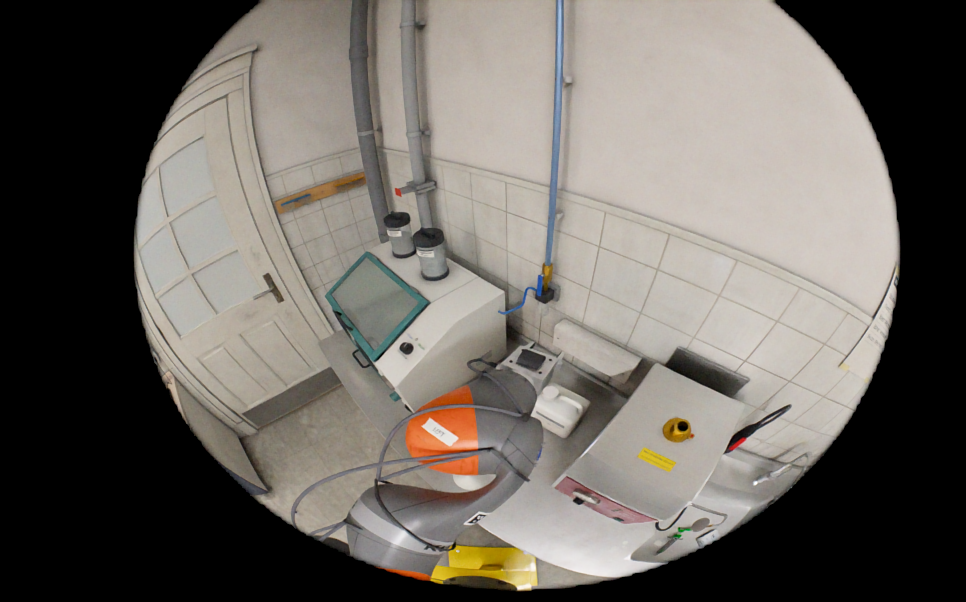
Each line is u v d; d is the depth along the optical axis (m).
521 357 0.497
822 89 0.220
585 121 0.584
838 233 0.313
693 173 0.486
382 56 0.947
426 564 0.147
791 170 0.348
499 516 0.559
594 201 0.657
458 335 0.827
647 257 0.630
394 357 0.773
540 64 0.576
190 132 0.591
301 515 0.726
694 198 0.506
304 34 0.780
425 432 0.291
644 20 0.379
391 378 0.733
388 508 0.205
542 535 0.494
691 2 0.295
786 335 0.447
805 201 0.349
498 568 0.645
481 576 0.372
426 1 0.659
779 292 0.438
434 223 1.205
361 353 1.018
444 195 1.061
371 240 1.591
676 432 0.472
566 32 0.491
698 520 0.509
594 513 0.553
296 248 1.264
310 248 1.325
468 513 0.225
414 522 0.195
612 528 0.492
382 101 1.089
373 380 0.974
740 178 0.426
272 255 1.164
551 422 0.774
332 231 1.388
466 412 0.316
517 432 0.304
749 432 0.429
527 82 0.623
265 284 1.189
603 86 0.515
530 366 0.487
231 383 1.093
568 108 0.594
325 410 1.578
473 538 0.917
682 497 0.345
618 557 0.369
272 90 0.840
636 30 0.403
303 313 1.403
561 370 1.041
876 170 0.187
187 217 0.752
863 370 0.255
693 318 0.607
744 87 0.338
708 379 0.626
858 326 0.293
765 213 0.417
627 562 0.332
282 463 1.092
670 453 0.448
